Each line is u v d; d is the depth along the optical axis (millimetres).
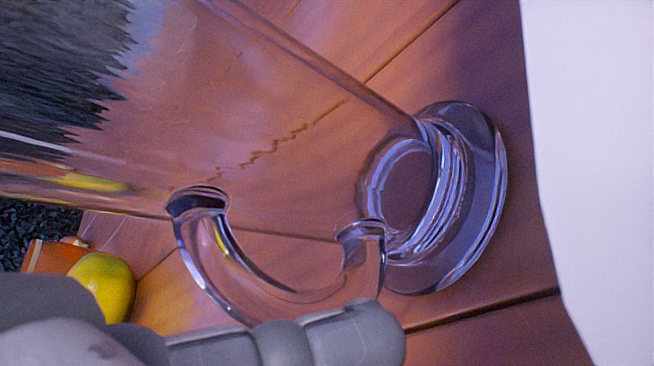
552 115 52
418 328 169
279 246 266
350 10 277
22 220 6235
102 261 482
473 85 176
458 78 184
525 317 133
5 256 6187
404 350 83
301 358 75
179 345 71
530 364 128
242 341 73
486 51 176
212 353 71
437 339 157
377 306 85
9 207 6182
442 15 208
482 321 144
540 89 54
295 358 74
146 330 73
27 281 51
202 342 72
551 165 50
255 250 290
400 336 83
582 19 52
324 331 78
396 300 178
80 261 490
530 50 57
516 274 140
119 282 475
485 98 170
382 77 229
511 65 164
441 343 155
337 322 80
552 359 124
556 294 129
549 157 51
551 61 54
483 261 150
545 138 52
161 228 491
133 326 74
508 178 152
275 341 75
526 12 59
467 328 148
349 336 79
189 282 373
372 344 79
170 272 422
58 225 6479
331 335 78
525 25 59
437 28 204
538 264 135
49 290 52
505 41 169
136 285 509
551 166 50
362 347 78
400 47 225
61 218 6573
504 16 173
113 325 73
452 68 189
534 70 55
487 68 173
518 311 136
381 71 231
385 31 238
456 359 148
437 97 191
